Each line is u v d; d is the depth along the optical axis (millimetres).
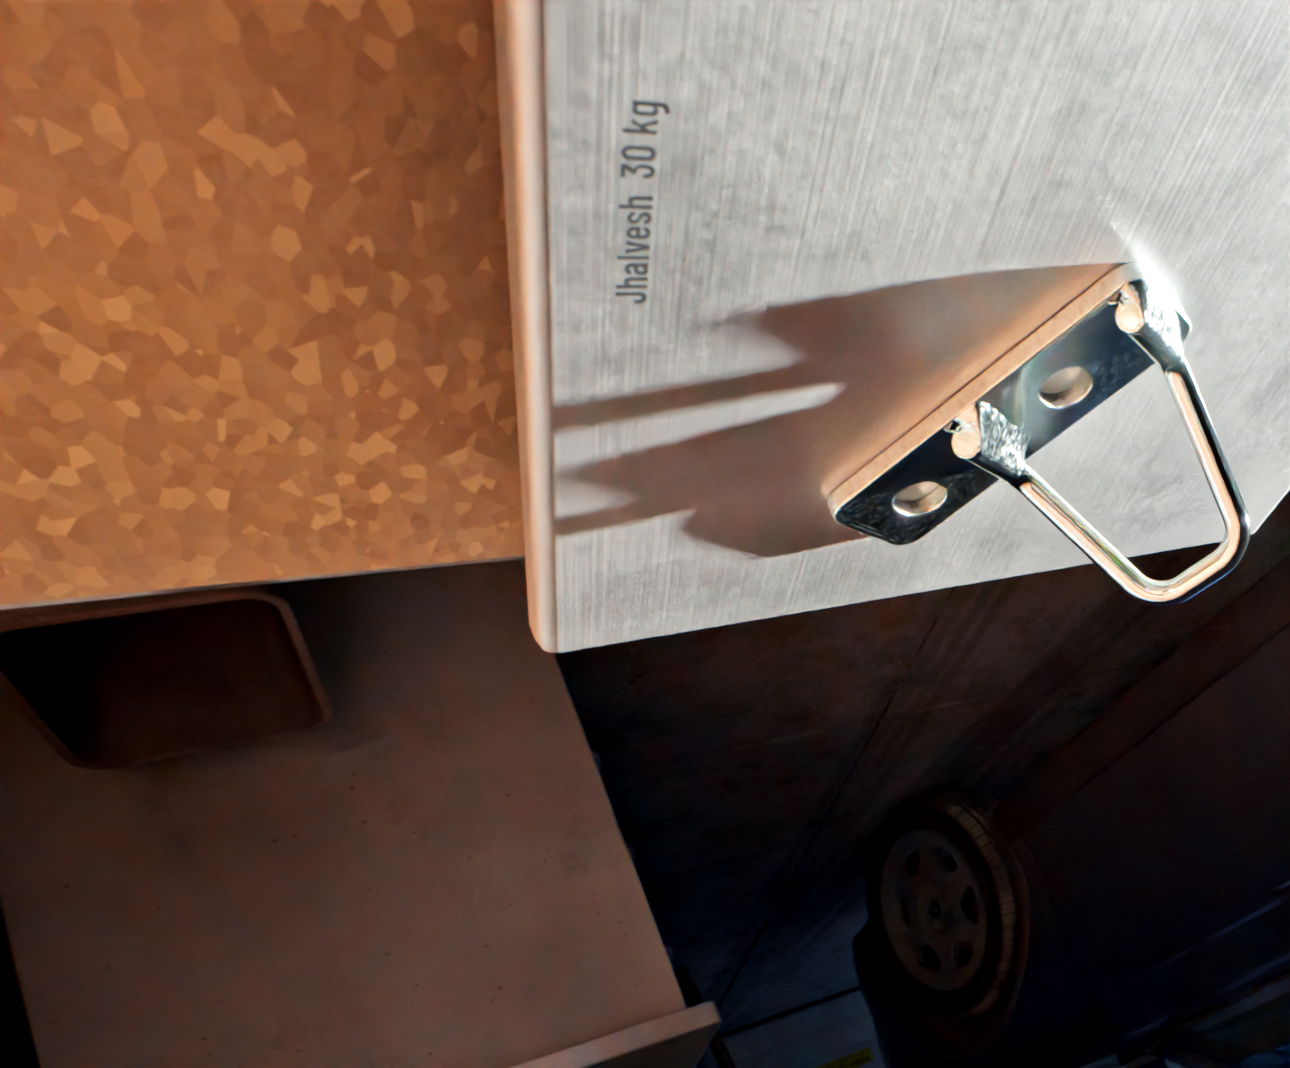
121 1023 1144
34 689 1070
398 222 202
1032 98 183
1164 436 297
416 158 193
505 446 260
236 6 163
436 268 213
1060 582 2476
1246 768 2487
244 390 218
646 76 152
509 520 282
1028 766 3560
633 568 248
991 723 3072
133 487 227
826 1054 5292
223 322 204
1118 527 332
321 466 242
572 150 157
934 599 2292
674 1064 1513
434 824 1353
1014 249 212
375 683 1386
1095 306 230
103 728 1181
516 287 177
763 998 4854
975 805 3203
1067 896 2897
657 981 1400
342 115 182
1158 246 229
